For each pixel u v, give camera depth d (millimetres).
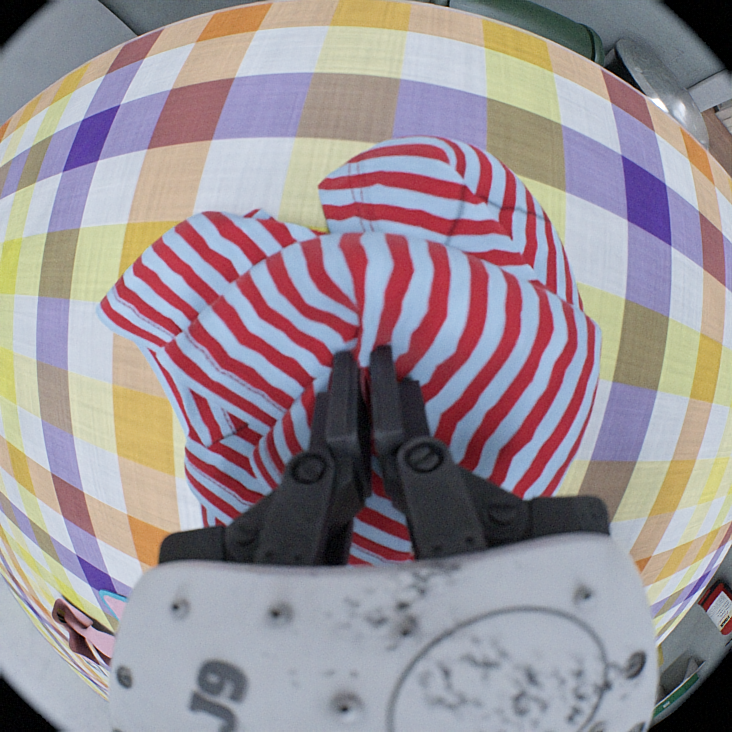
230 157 138
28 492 184
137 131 136
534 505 63
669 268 132
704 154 109
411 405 95
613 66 280
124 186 142
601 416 148
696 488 152
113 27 314
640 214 129
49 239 148
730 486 150
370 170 112
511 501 62
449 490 64
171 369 114
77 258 149
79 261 149
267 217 125
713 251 125
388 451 81
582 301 140
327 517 67
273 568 52
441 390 112
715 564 168
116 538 178
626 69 249
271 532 62
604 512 55
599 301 139
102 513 176
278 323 110
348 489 79
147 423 161
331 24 121
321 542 61
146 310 123
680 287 133
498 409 108
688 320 135
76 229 147
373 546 127
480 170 102
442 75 126
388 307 92
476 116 129
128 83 129
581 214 133
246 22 121
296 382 122
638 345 141
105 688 308
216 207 142
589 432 150
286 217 142
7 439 178
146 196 143
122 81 129
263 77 130
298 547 59
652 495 154
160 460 164
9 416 173
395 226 109
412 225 107
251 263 119
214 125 135
